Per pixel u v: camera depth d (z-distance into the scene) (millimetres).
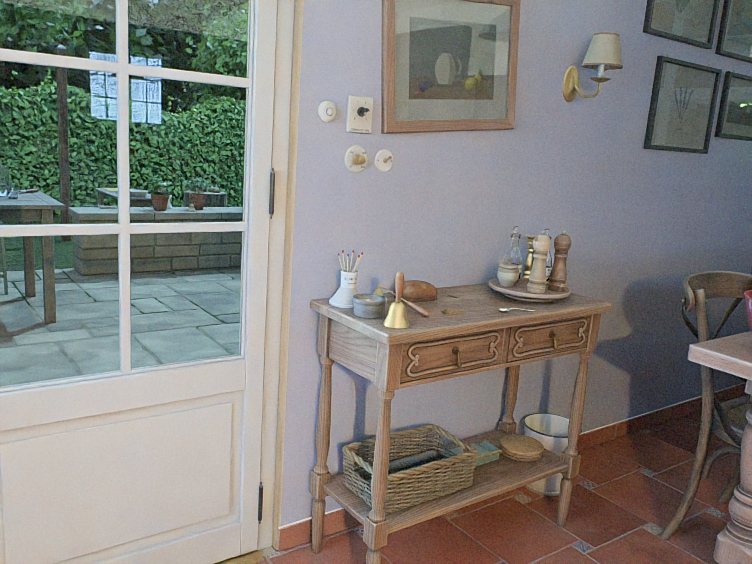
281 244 1883
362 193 1970
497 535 2238
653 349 3102
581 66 2308
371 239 2024
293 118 1805
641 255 2882
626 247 2805
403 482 1887
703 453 2190
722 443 3105
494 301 2061
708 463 2173
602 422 2982
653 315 3040
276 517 2056
